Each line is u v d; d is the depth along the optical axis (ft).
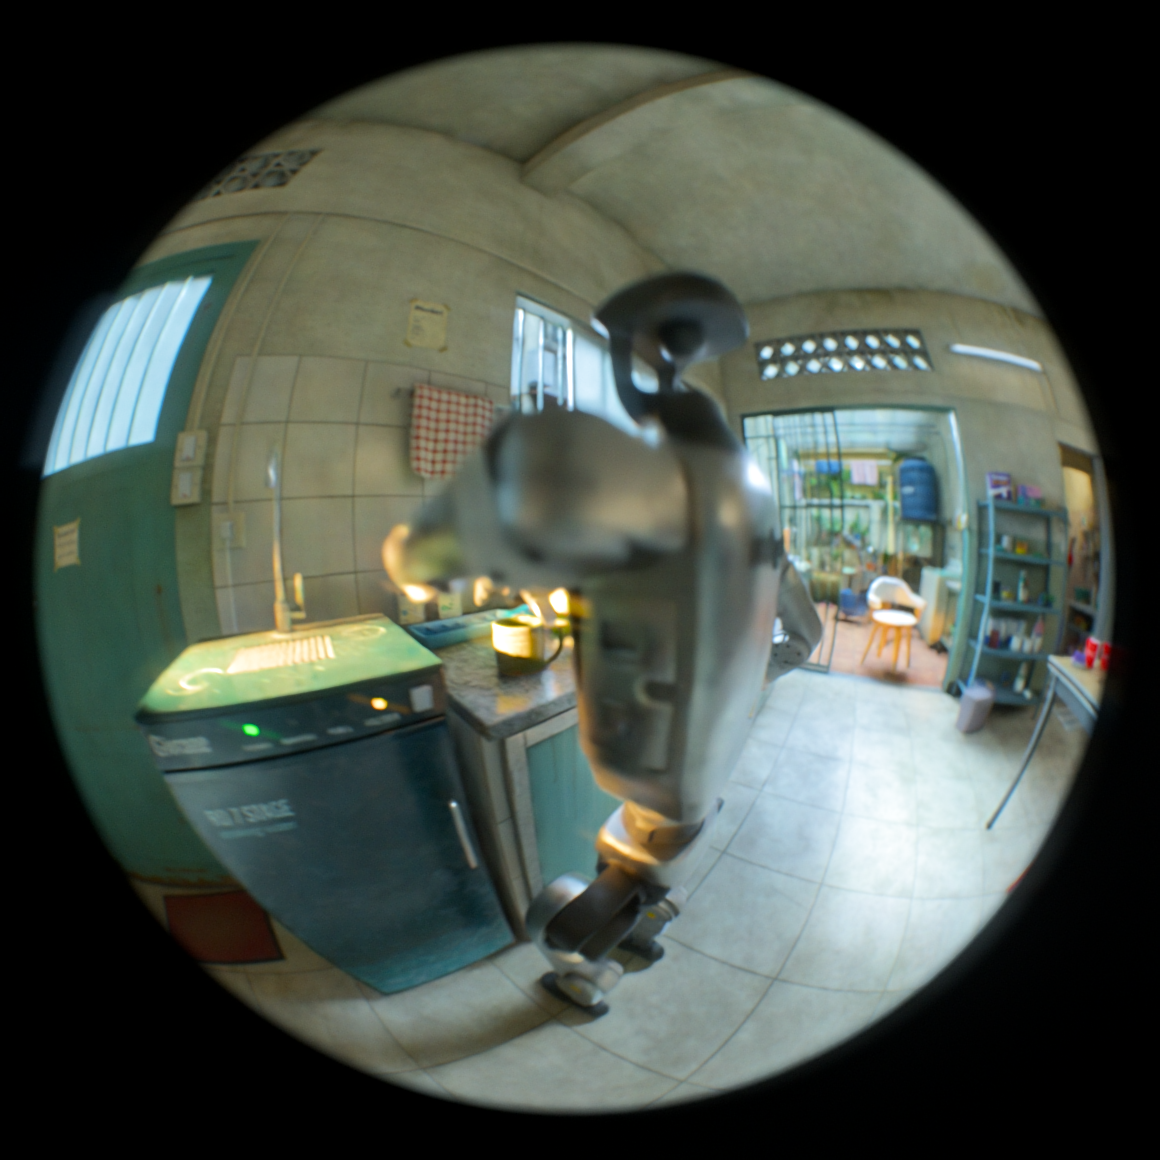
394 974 0.811
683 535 0.493
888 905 0.937
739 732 0.711
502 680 1.702
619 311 0.694
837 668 7.108
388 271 2.031
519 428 0.457
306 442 1.976
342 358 2.016
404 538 0.721
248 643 1.206
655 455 0.491
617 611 0.658
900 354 4.060
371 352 2.210
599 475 0.431
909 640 5.991
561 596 2.515
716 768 0.611
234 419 1.453
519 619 1.998
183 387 0.969
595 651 0.703
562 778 1.694
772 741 4.689
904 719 4.035
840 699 5.536
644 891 0.788
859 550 13.133
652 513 0.462
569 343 4.010
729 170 2.090
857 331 4.710
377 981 0.692
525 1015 0.838
